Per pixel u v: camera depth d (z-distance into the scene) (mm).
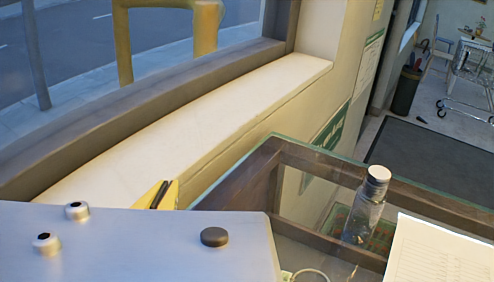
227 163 469
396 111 3022
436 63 5373
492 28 5500
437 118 3181
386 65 2630
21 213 56
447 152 2586
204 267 53
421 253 366
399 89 2916
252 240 65
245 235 66
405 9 2329
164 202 123
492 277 347
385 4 1271
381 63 2580
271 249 63
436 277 338
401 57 3375
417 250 369
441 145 2672
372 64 1471
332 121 1042
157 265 51
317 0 766
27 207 59
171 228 64
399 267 343
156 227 63
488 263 366
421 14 5521
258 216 76
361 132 2592
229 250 60
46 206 62
